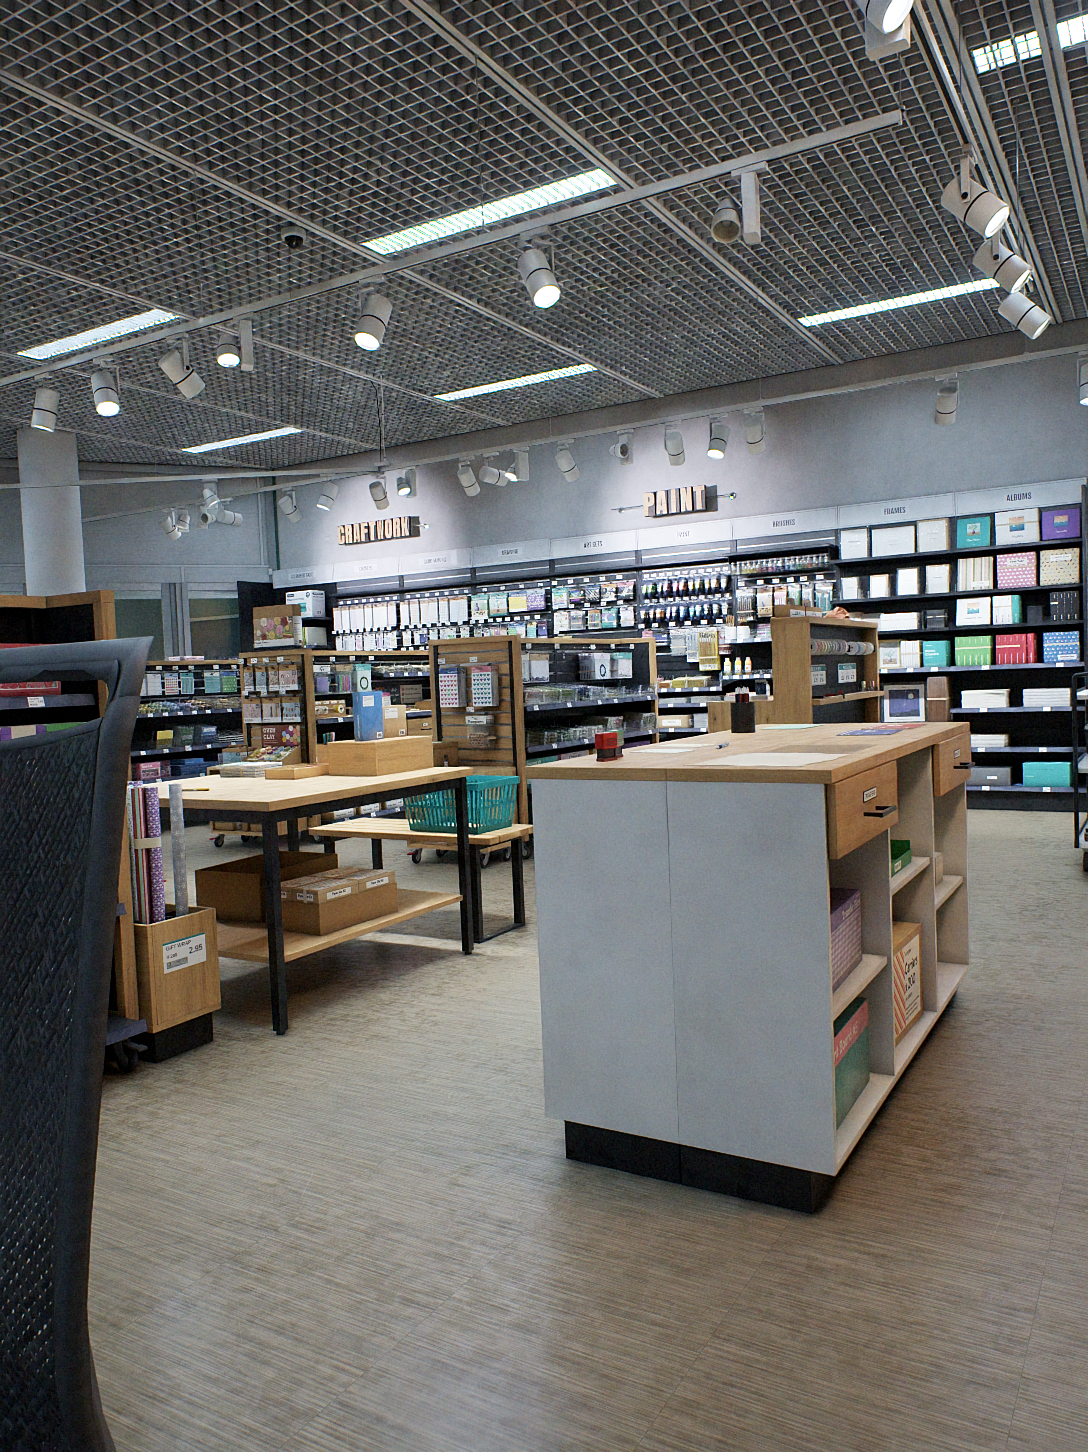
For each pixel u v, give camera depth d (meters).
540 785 2.405
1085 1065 2.857
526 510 10.212
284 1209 2.250
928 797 2.989
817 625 5.966
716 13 3.944
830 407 8.678
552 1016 2.426
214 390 8.648
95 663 0.710
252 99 4.416
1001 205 3.476
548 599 10.068
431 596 10.765
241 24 3.914
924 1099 2.679
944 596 8.017
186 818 3.541
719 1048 2.220
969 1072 2.842
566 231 5.831
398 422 10.015
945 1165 2.325
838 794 2.089
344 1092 2.881
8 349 7.481
